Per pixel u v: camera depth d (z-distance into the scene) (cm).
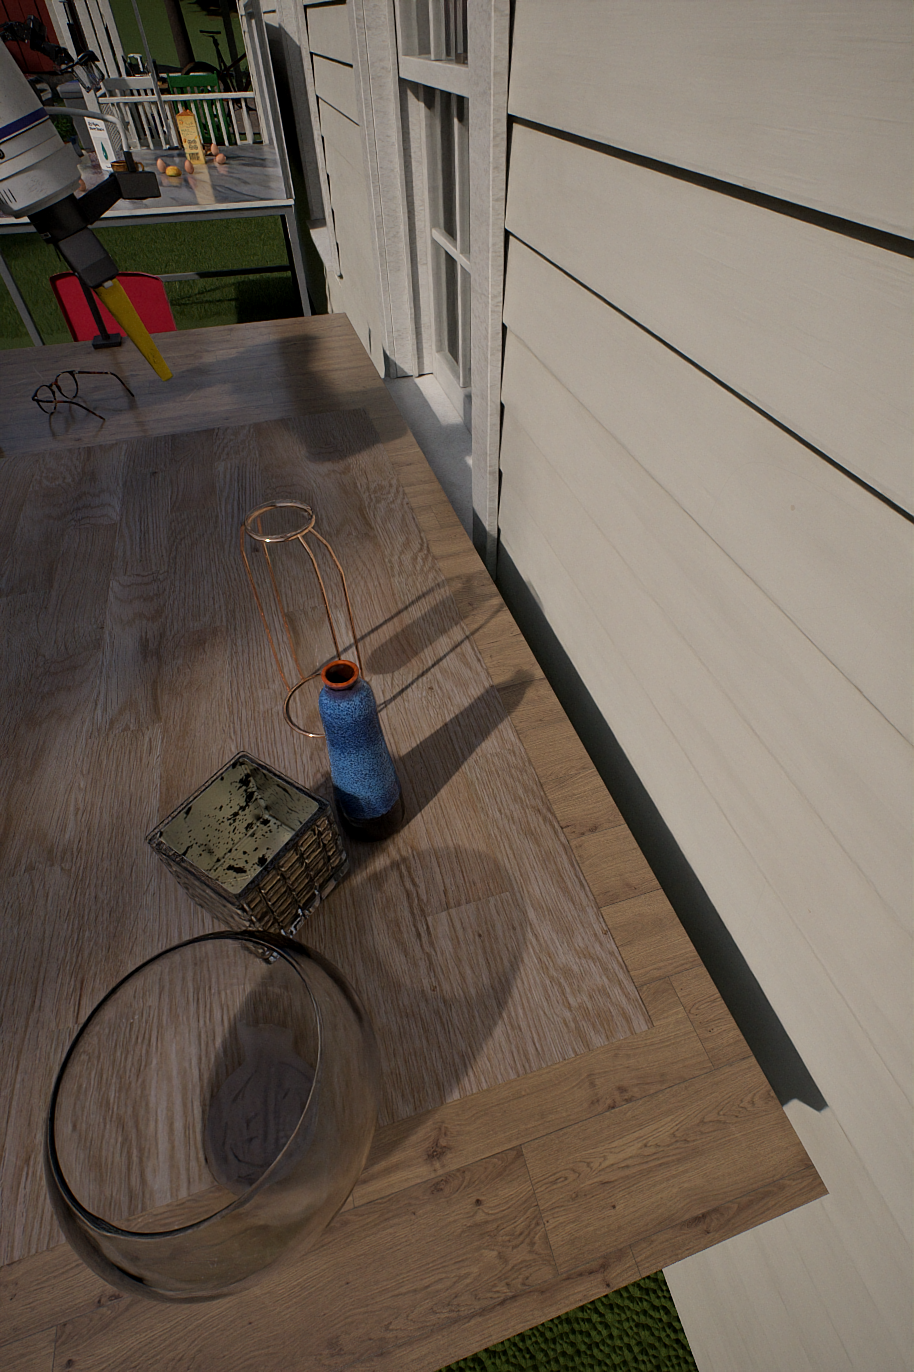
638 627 64.2
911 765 35.7
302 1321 37.6
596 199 55.3
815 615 39.6
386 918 54.2
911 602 33.3
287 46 263.8
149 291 185.6
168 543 93.6
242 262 538.7
